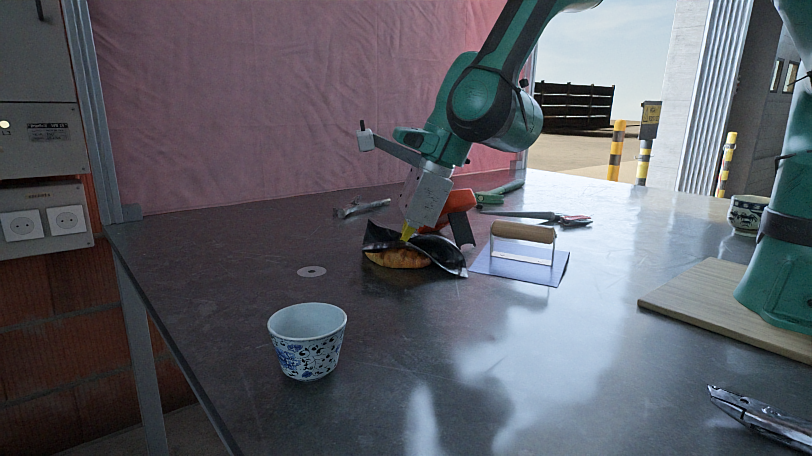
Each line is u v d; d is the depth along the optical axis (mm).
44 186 1265
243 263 799
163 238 928
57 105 1194
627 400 452
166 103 1075
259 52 1183
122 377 1593
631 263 837
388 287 710
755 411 408
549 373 494
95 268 1463
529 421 419
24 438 1449
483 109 579
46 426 1480
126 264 790
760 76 4397
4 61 1111
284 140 1283
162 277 731
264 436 394
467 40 1648
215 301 650
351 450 381
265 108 1227
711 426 418
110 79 990
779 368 512
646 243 959
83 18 904
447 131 708
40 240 1286
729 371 504
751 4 3612
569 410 435
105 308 1507
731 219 1035
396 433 401
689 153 4159
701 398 457
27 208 1252
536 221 1116
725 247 942
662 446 392
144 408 1142
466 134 610
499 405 440
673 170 4217
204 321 592
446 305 652
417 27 1496
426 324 596
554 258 810
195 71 1096
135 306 1075
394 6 1417
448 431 405
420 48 1524
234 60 1148
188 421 1703
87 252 1440
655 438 401
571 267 811
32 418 1450
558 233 1019
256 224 1042
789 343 544
